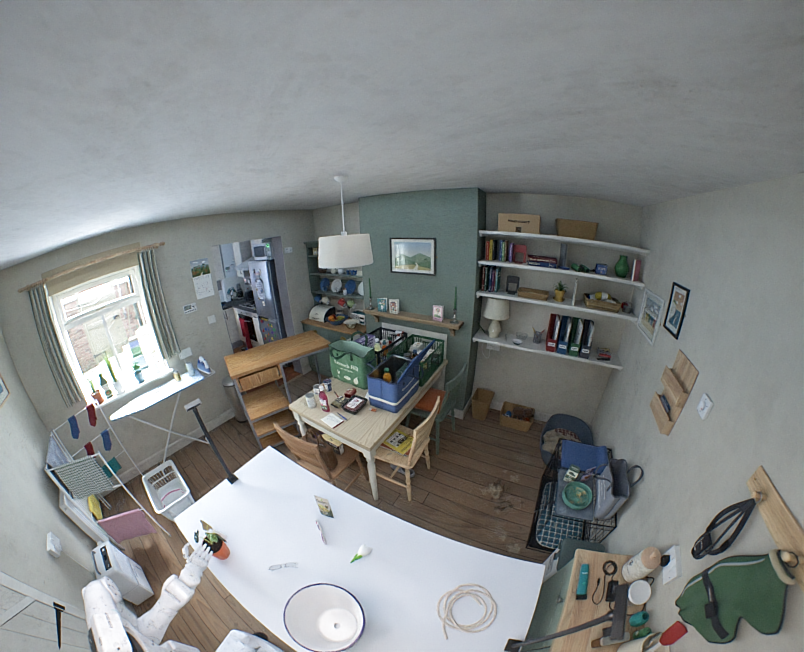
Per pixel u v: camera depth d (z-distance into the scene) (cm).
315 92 46.8
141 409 163.9
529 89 41.9
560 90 38.4
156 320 188.3
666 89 19.3
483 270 234.9
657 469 84.8
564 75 31.7
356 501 122.9
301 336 280.5
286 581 77.5
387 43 30.0
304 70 36.3
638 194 117.0
